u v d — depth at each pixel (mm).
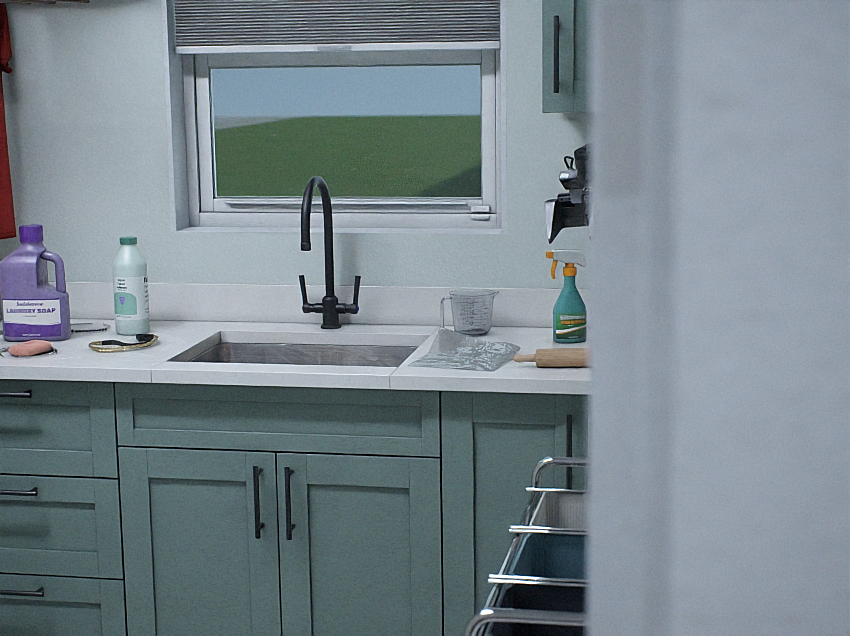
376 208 3965
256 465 3383
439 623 3367
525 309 3800
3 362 3453
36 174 4001
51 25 3921
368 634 3412
